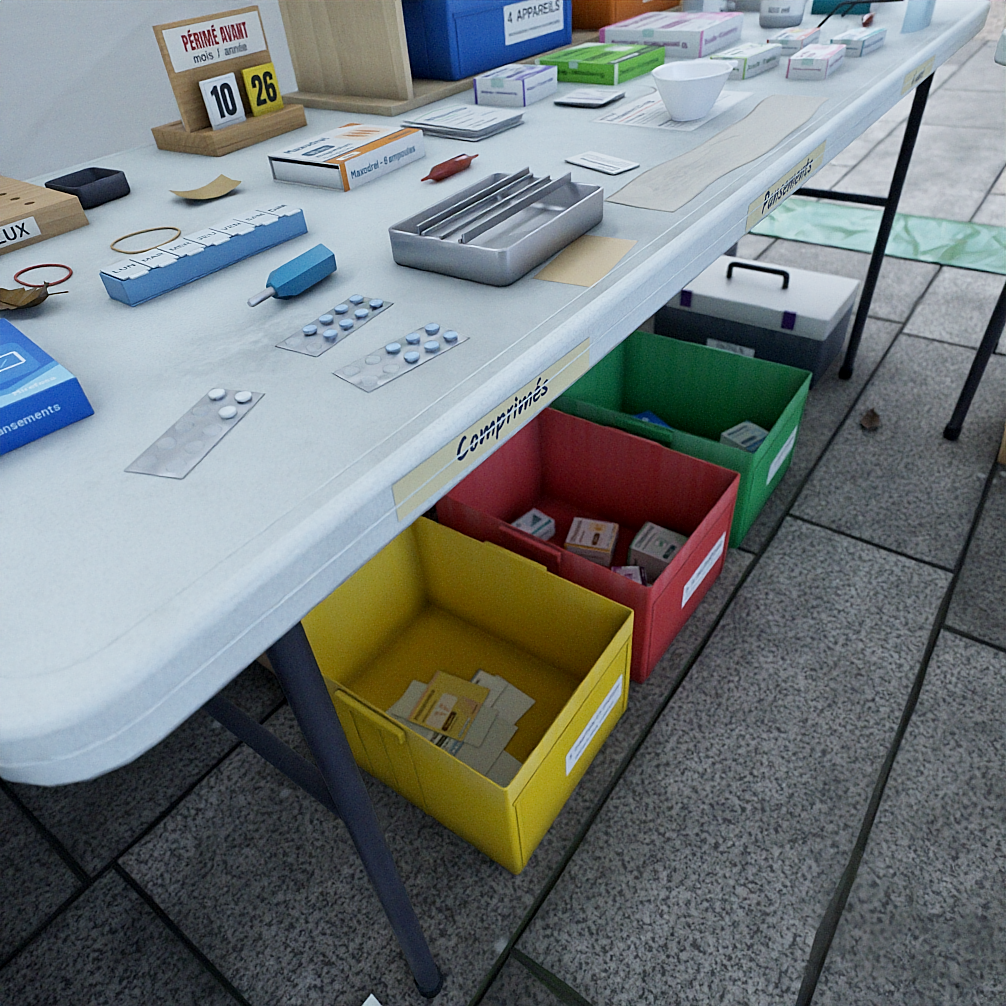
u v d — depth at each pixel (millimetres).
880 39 1046
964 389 1457
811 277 1757
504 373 424
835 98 849
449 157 777
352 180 713
